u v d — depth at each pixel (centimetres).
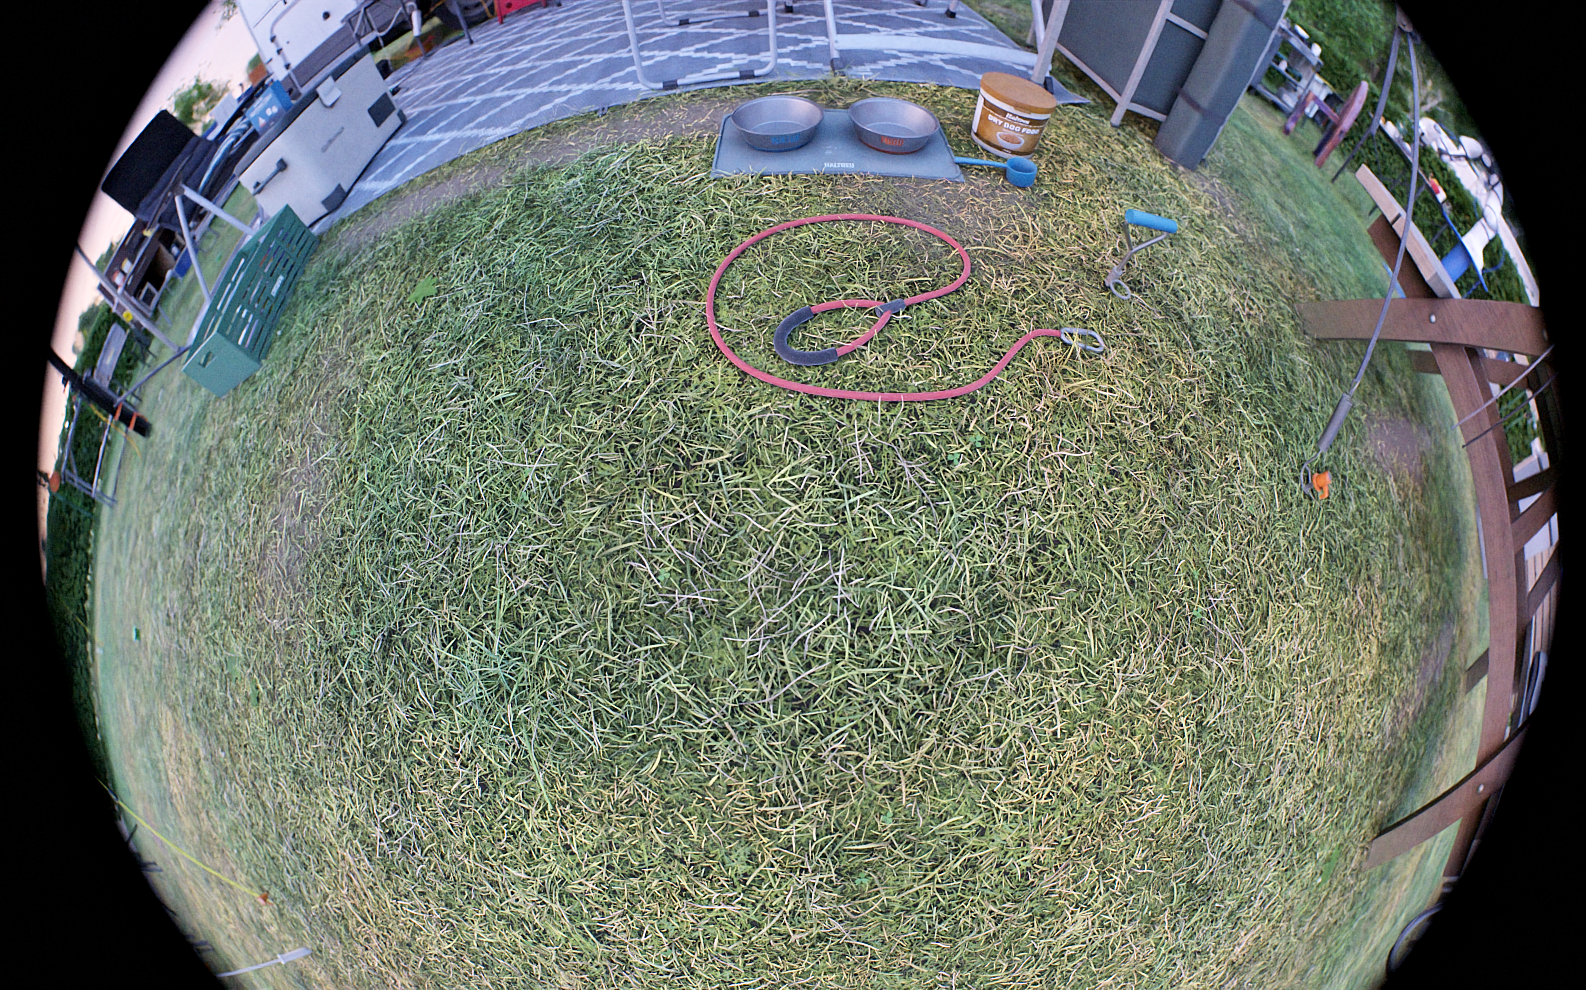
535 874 35.8
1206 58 47.9
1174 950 28.0
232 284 56.2
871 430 52.6
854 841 38.2
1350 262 76.2
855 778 41.0
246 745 34.0
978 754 41.4
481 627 45.3
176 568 43.4
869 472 51.0
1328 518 48.0
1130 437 51.9
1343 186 117.0
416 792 37.7
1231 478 50.7
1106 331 58.0
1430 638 35.7
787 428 51.5
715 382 54.7
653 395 54.3
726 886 36.4
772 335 56.8
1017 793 39.2
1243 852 32.3
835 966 32.7
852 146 70.4
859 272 60.2
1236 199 77.2
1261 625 43.6
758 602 46.7
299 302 66.8
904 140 65.6
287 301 65.6
